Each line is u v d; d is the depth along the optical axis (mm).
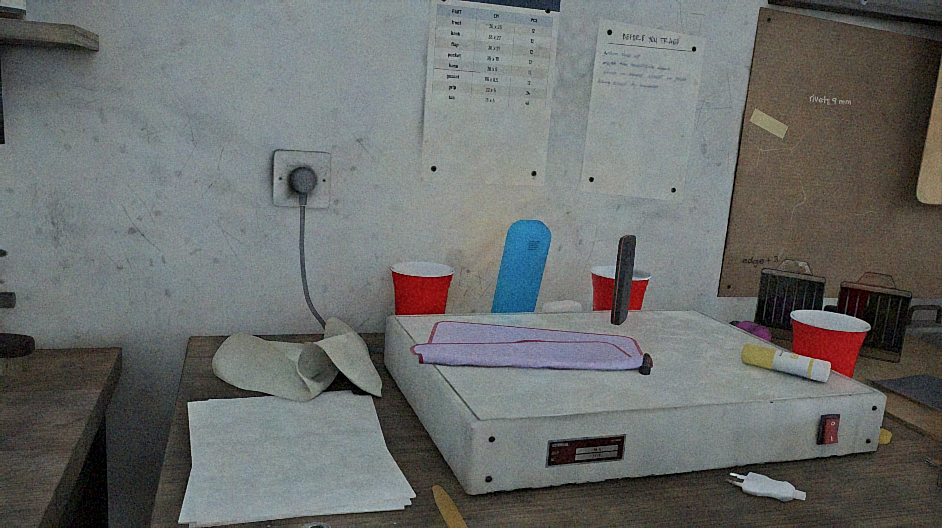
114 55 1030
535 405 746
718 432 783
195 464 724
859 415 845
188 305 1128
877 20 1378
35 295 1064
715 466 792
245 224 1128
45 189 1040
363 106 1142
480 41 1170
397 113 1159
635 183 1300
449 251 1230
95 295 1087
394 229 1196
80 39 901
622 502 720
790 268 1431
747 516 710
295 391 912
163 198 1087
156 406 1145
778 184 1383
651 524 684
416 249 1213
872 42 1377
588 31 1221
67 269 1069
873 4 1312
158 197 1084
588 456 736
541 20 1192
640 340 995
